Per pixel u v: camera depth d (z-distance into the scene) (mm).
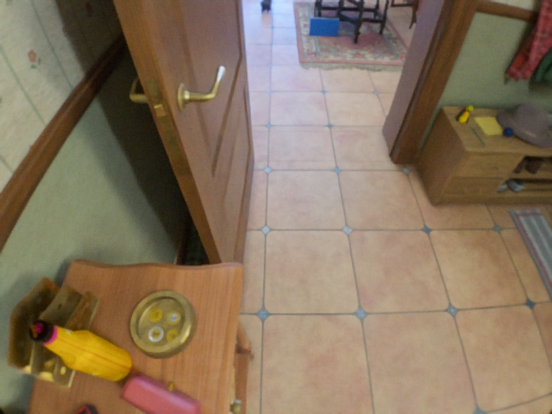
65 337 339
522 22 1185
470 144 1367
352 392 1129
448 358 1194
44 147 551
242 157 1382
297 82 2524
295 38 3080
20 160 503
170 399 393
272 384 1152
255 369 1187
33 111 530
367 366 1190
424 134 1747
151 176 1119
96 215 762
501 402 1065
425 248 1530
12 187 478
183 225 1491
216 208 862
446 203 1714
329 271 1455
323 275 1443
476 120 1475
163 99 486
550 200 1695
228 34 961
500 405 1058
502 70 1392
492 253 1503
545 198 1679
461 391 1109
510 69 1349
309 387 1144
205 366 491
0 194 456
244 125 1418
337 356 1216
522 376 1119
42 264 560
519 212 1661
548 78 1253
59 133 594
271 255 1510
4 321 450
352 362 1200
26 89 506
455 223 1626
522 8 1130
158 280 587
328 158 1946
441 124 1583
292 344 1248
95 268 601
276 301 1364
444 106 1558
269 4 3465
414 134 1730
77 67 659
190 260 1407
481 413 1048
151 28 403
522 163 1468
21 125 501
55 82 587
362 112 2259
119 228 883
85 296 516
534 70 1371
